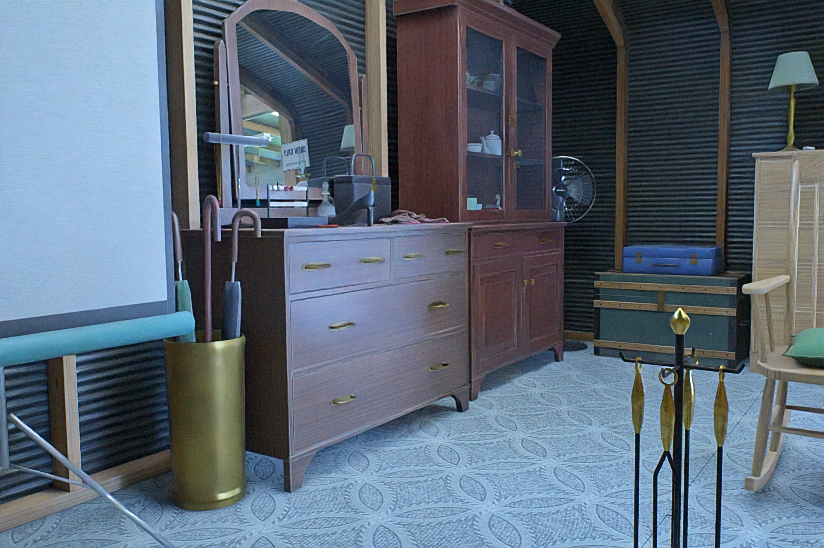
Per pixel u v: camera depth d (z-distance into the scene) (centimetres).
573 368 401.0
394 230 265.3
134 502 221.5
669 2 431.8
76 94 173.7
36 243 167.1
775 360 220.2
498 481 235.3
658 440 275.0
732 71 430.9
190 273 246.1
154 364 251.7
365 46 341.3
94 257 179.2
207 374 211.0
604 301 427.5
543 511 211.5
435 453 263.1
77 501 220.0
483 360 341.6
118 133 183.3
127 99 185.1
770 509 211.1
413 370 282.3
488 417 308.1
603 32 466.7
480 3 335.2
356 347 252.2
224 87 253.4
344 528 201.7
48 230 169.3
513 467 247.9
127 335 184.2
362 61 340.4
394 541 193.4
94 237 179.0
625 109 461.7
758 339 216.2
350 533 198.5
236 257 218.3
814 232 248.2
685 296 402.4
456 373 309.9
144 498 224.6
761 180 376.4
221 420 214.1
